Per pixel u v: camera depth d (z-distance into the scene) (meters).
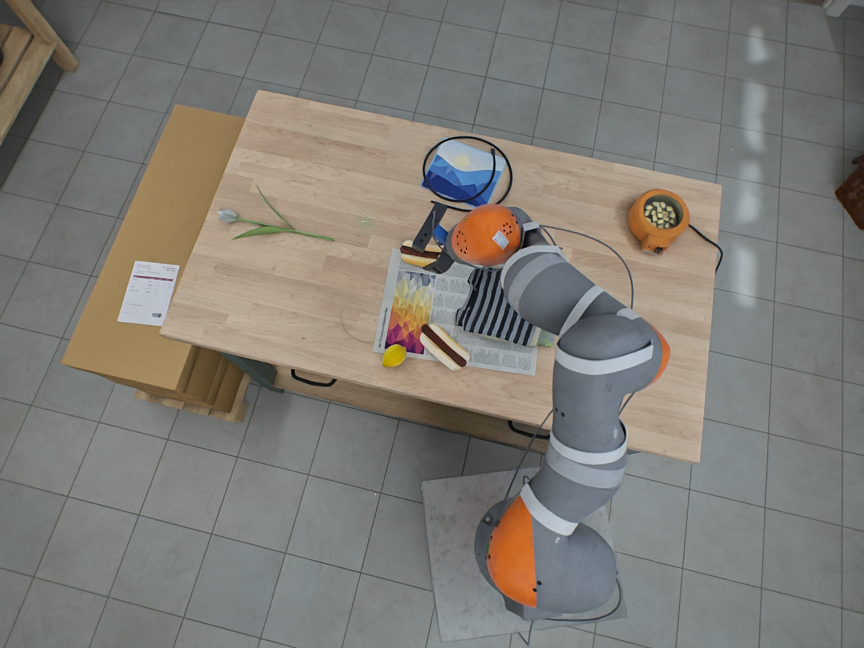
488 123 2.677
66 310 2.362
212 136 1.914
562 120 2.687
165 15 2.864
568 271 0.982
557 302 0.966
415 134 1.588
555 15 2.889
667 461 2.192
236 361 1.760
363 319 1.414
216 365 1.911
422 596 2.034
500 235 1.084
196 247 1.471
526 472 1.423
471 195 1.527
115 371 1.655
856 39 2.859
